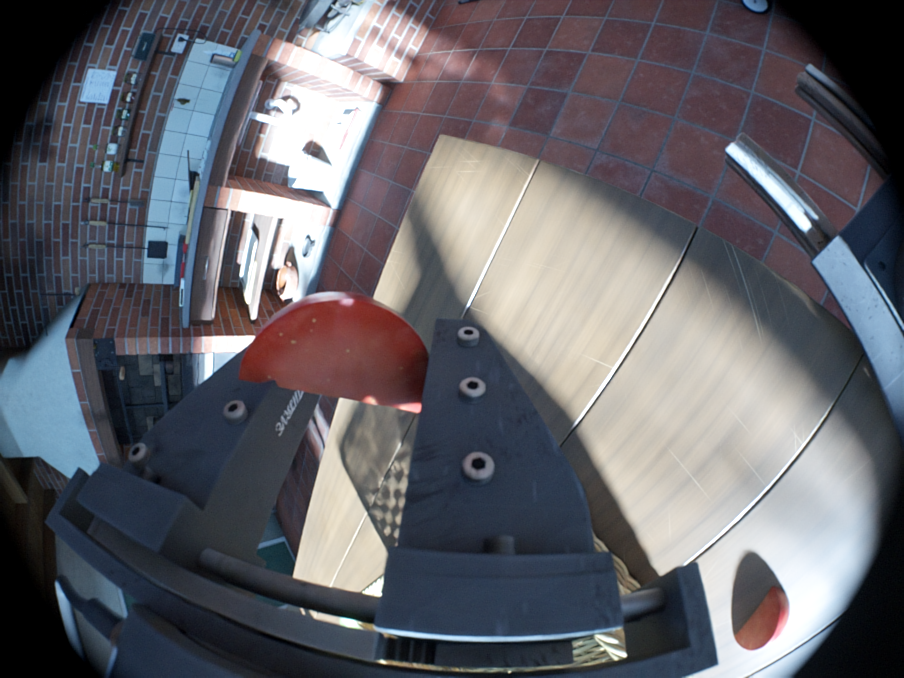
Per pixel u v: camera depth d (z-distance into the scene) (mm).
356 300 80
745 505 144
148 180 1408
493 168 281
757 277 144
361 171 1805
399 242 374
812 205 101
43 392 1023
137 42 831
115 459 1500
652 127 747
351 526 476
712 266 165
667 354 189
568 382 240
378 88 1568
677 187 728
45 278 1131
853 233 82
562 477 59
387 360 91
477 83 1192
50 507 1448
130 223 1462
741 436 152
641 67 725
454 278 317
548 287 250
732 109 563
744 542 139
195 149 1511
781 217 124
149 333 1418
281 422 84
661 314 191
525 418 71
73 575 1316
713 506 160
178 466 58
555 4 880
